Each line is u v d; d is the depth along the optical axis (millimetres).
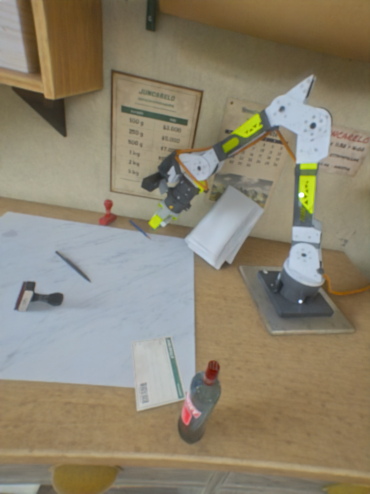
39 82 410
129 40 608
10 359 417
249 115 691
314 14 444
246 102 675
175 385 428
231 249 720
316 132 469
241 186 798
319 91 668
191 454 362
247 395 441
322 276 607
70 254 643
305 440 404
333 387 486
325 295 685
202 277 668
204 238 698
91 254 657
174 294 597
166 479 434
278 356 516
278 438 399
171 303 573
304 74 648
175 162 617
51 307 508
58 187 797
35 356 427
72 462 351
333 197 826
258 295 634
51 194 809
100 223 770
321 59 633
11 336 448
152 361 454
